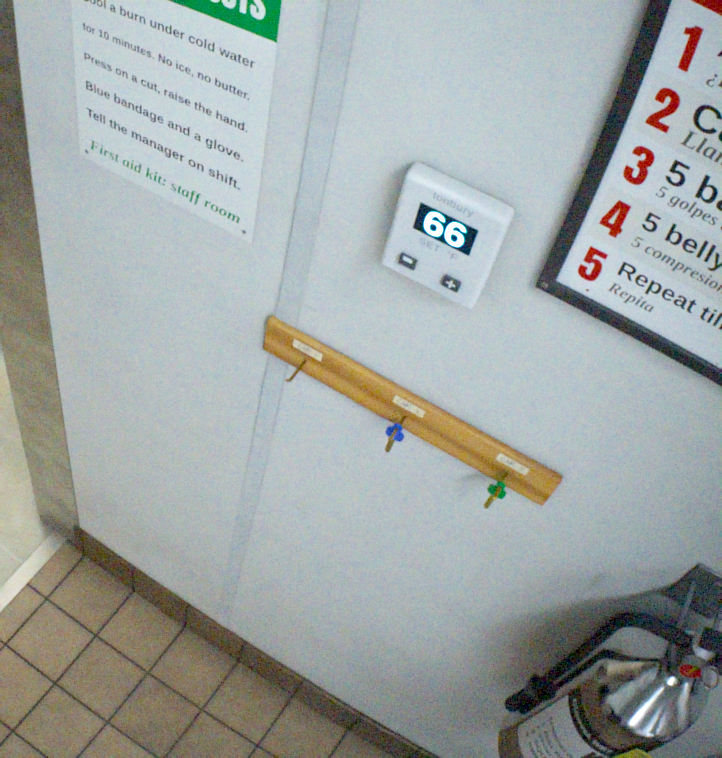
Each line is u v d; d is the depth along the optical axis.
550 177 0.688
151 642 1.947
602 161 0.634
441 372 0.918
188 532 1.620
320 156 0.836
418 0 0.666
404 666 1.431
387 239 0.819
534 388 0.843
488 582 1.107
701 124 0.561
